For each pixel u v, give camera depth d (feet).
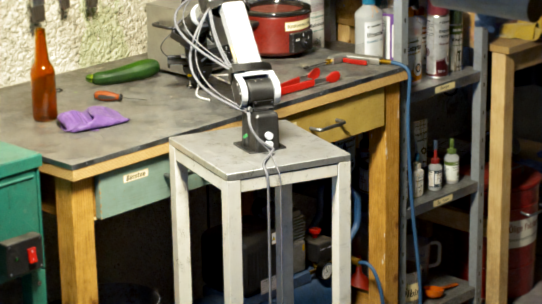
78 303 11.661
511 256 16.058
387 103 13.907
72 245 11.538
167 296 15.389
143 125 12.202
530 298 16.199
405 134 14.298
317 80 13.207
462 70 15.008
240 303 11.112
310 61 14.087
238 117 12.431
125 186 11.738
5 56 13.363
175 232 11.831
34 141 11.835
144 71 13.455
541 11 4.253
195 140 11.577
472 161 15.304
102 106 12.472
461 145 17.671
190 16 12.333
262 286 13.553
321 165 11.118
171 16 13.463
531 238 16.157
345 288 11.487
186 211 11.784
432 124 18.037
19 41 13.440
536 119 19.623
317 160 11.088
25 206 11.402
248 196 15.590
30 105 12.815
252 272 13.422
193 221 15.454
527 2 4.199
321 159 11.101
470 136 18.182
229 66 11.292
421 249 17.603
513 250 16.044
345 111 13.459
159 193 12.014
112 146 11.679
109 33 14.171
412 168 14.870
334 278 11.498
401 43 13.997
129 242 14.872
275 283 13.672
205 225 15.589
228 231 10.916
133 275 14.998
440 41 14.628
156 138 11.860
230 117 12.379
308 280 14.054
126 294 13.058
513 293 16.205
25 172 11.340
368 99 13.657
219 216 15.708
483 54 14.949
